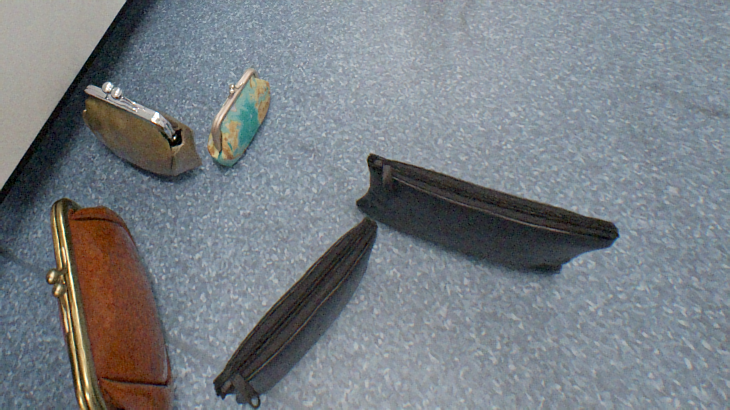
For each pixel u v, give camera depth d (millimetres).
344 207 384
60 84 433
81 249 312
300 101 472
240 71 521
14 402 338
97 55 599
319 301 264
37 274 404
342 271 270
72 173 473
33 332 370
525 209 270
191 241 393
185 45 574
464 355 298
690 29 428
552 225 261
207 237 393
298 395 303
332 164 414
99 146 491
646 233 322
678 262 307
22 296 393
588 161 365
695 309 288
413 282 334
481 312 312
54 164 487
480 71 448
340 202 388
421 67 467
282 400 303
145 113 387
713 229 315
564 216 261
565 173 363
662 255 311
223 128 400
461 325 309
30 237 432
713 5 441
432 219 308
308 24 550
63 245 300
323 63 501
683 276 301
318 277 271
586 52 436
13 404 337
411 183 296
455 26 495
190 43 574
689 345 277
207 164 444
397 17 525
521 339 297
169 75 543
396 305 326
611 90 403
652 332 285
